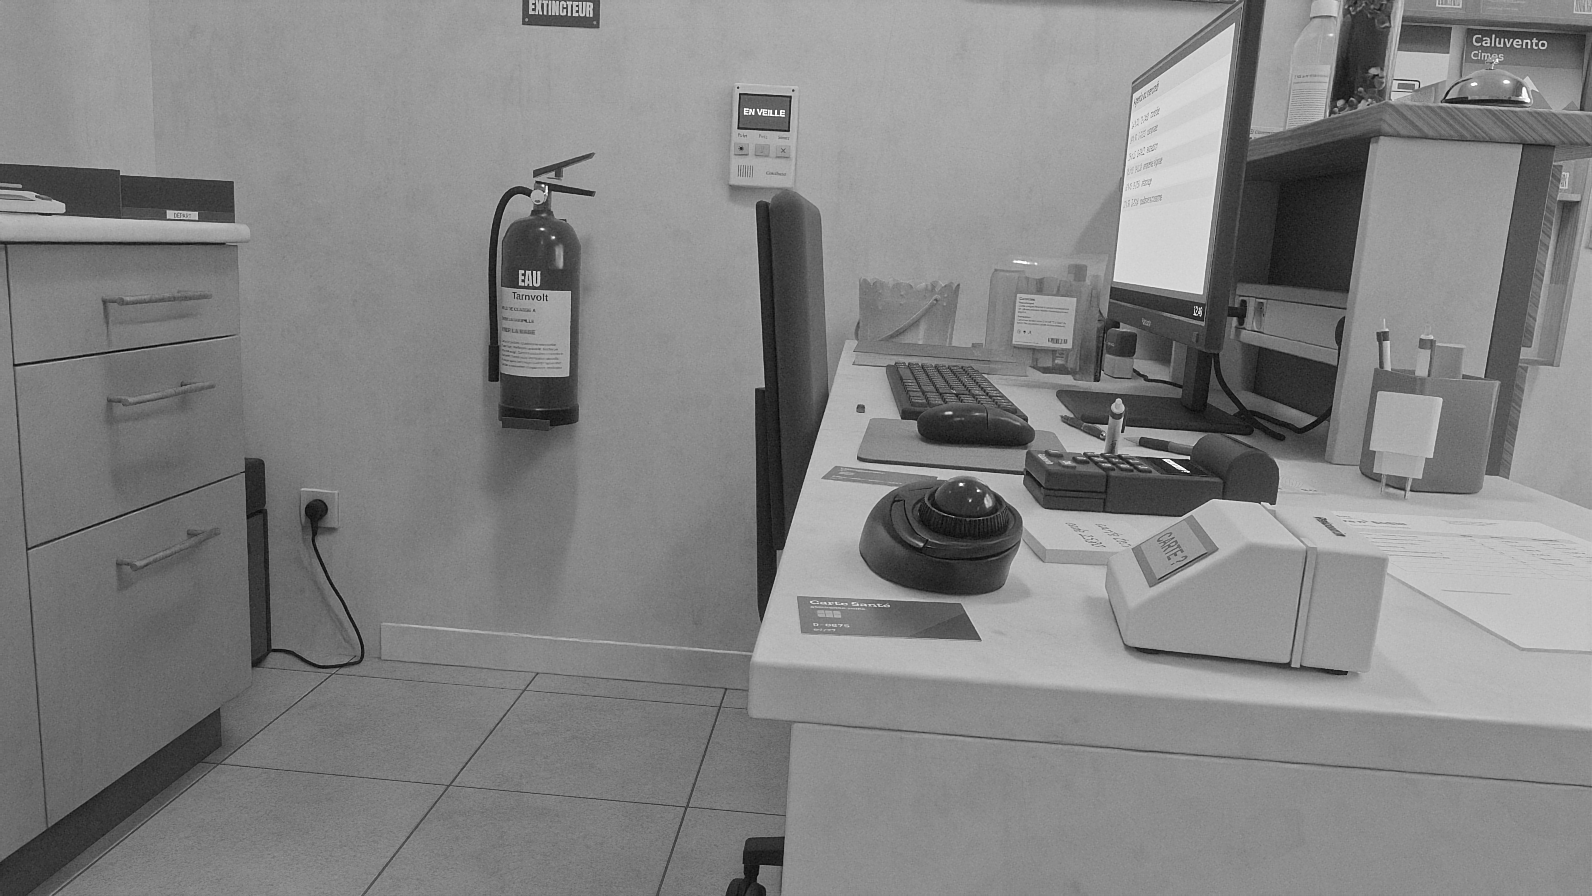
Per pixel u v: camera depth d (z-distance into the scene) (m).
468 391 2.213
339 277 2.190
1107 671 0.488
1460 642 0.555
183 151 2.167
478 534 2.265
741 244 2.126
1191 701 0.467
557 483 2.234
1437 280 1.022
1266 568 0.493
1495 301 1.022
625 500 2.231
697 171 2.107
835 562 0.631
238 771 1.817
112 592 1.499
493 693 2.184
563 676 2.289
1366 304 1.030
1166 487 0.791
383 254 2.176
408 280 2.182
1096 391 1.536
